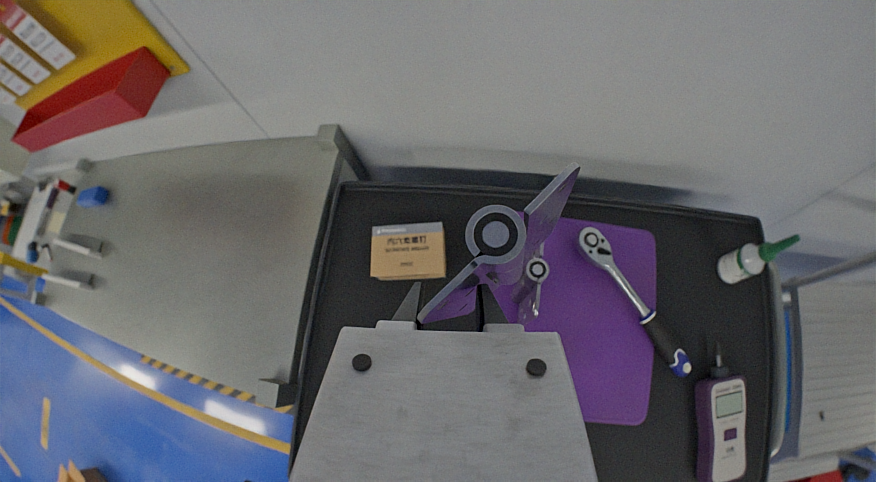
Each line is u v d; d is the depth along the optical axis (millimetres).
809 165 354
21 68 290
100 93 413
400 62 387
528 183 635
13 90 334
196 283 511
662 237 427
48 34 247
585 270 432
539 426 78
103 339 1619
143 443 1372
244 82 434
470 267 122
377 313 460
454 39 342
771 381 326
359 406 86
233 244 521
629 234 436
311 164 543
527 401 85
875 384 372
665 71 313
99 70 359
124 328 512
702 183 503
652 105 371
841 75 196
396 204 507
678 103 352
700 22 236
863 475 676
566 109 421
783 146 345
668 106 363
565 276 434
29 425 1532
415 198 505
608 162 517
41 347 1724
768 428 307
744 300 376
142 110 356
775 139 340
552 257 445
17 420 1569
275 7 308
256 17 321
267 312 474
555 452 72
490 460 72
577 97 394
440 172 645
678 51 280
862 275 680
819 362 439
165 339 489
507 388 90
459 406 86
